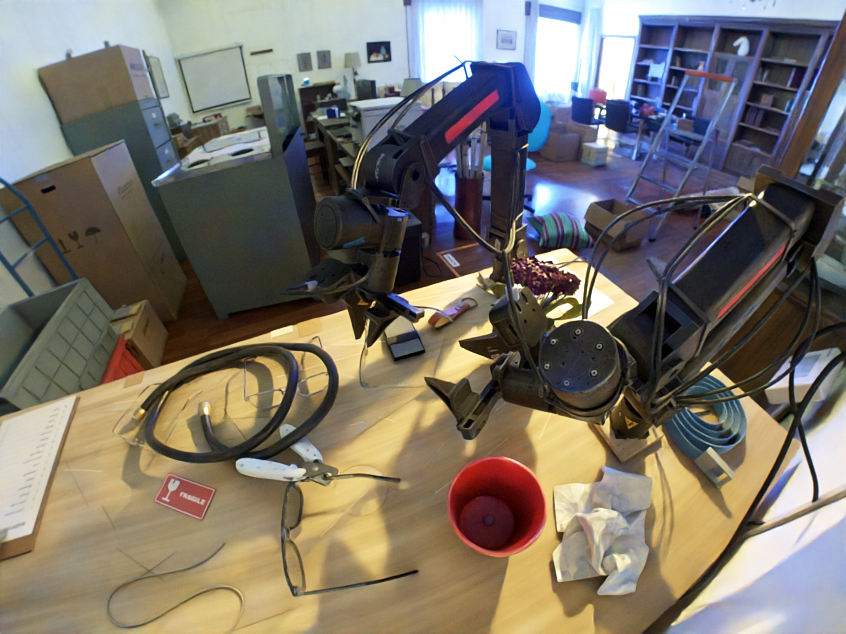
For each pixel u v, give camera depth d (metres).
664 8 4.396
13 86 1.095
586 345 0.235
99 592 0.262
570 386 0.225
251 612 0.277
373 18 4.843
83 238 1.308
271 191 1.464
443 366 0.570
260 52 4.483
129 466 0.403
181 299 2.001
